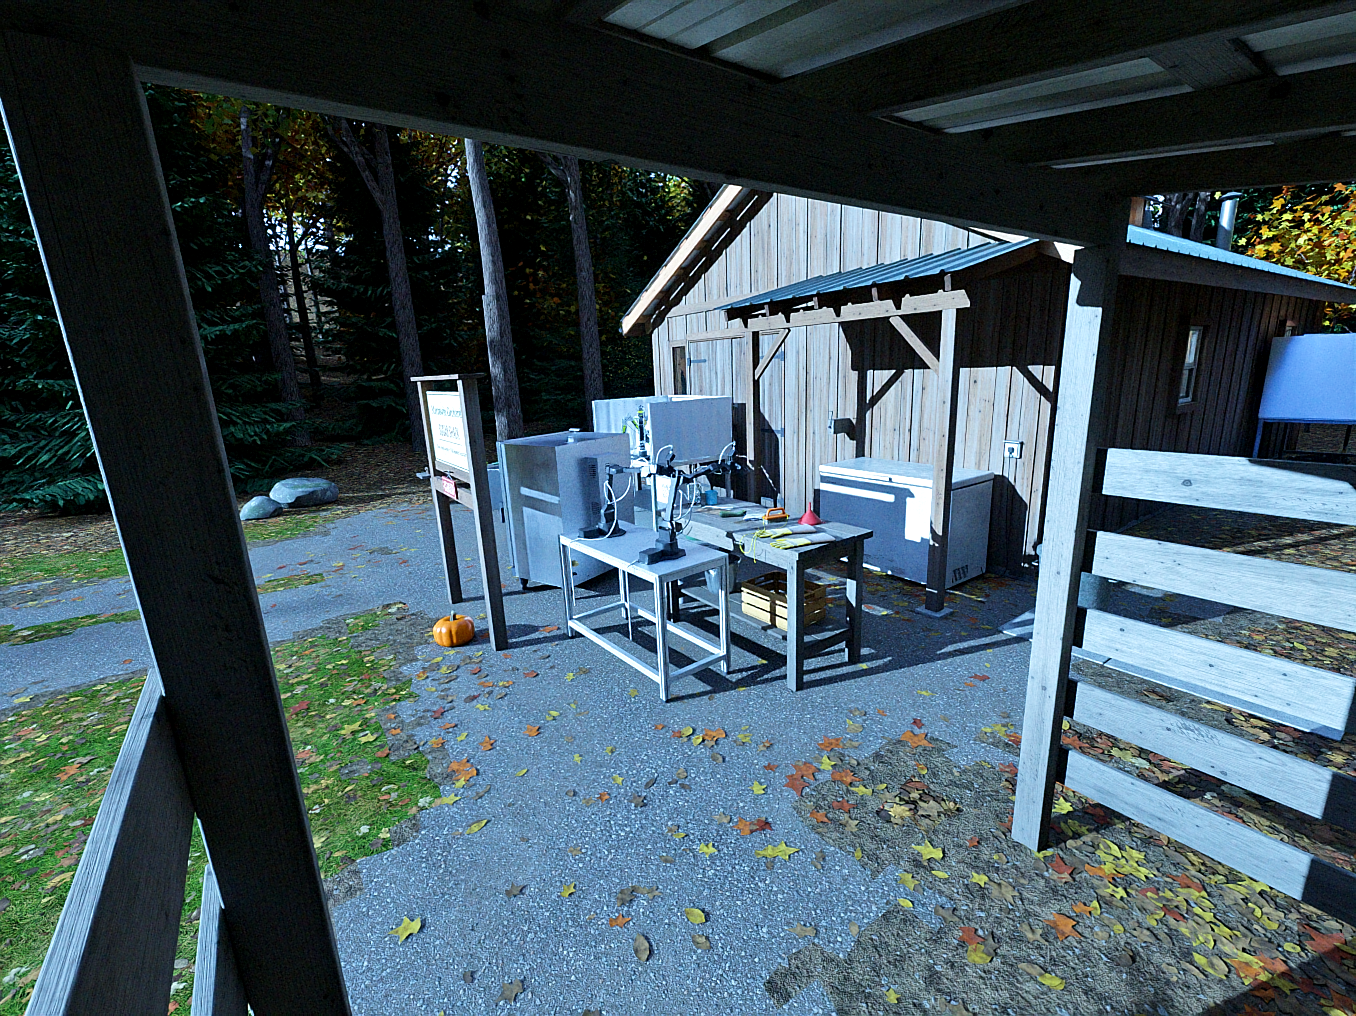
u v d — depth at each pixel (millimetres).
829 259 5533
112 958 348
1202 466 1603
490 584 3700
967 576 4529
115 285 516
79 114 487
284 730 658
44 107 476
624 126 787
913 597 4353
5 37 459
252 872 656
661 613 2998
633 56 778
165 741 561
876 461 5187
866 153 1055
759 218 6159
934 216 1214
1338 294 7801
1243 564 1568
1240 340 6870
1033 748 2030
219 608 598
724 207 6130
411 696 3303
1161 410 5758
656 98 806
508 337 9597
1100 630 1877
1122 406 5183
